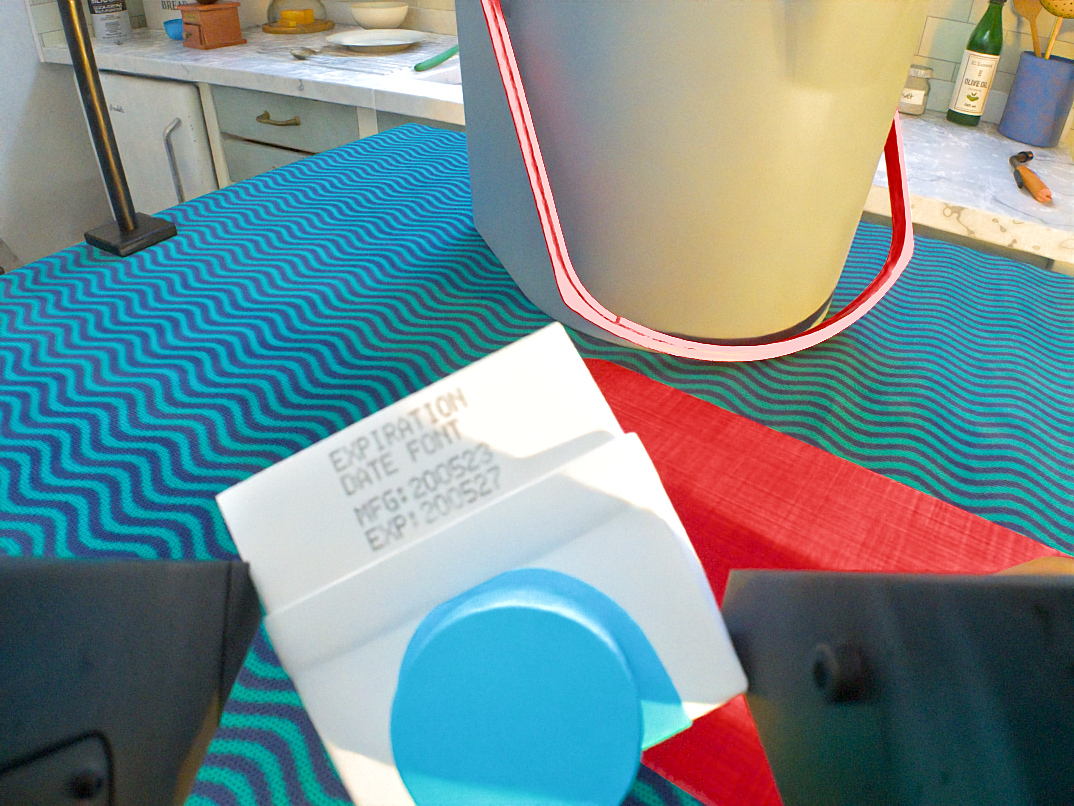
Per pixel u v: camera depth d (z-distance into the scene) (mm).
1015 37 1184
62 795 51
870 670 63
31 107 1739
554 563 96
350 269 572
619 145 402
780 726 82
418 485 98
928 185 908
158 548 325
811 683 69
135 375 440
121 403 416
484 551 95
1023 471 393
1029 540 343
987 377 474
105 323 492
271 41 1663
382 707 94
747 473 380
